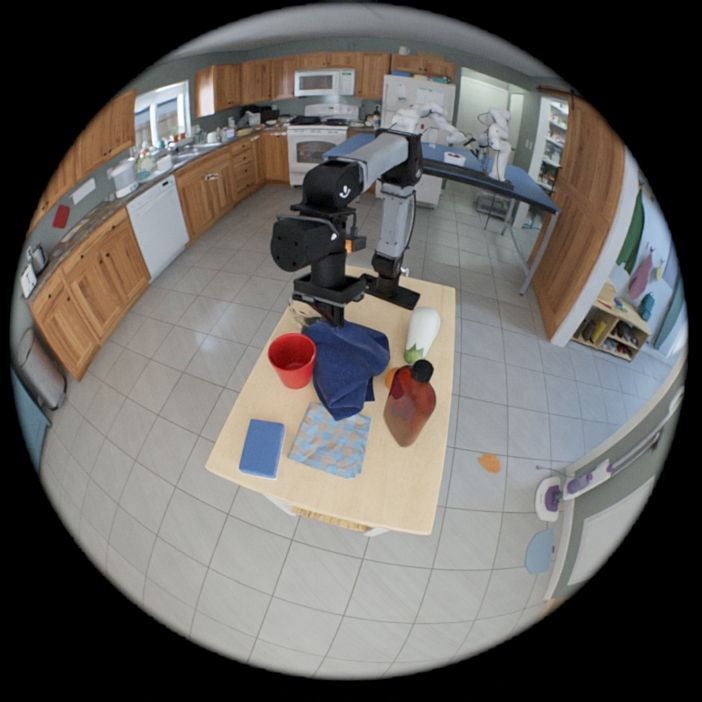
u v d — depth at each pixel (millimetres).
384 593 949
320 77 2701
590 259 1395
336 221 415
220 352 1805
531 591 808
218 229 2869
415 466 527
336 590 960
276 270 2368
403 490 496
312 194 381
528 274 2162
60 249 1179
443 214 3244
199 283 2258
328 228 380
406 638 746
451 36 1312
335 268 446
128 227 1688
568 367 1807
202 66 1820
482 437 1482
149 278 2134
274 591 931
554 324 1879
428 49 2026
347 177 371
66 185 961
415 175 526
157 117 1843
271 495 482
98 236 1403
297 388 624
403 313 793
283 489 489
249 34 1361
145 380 1623
